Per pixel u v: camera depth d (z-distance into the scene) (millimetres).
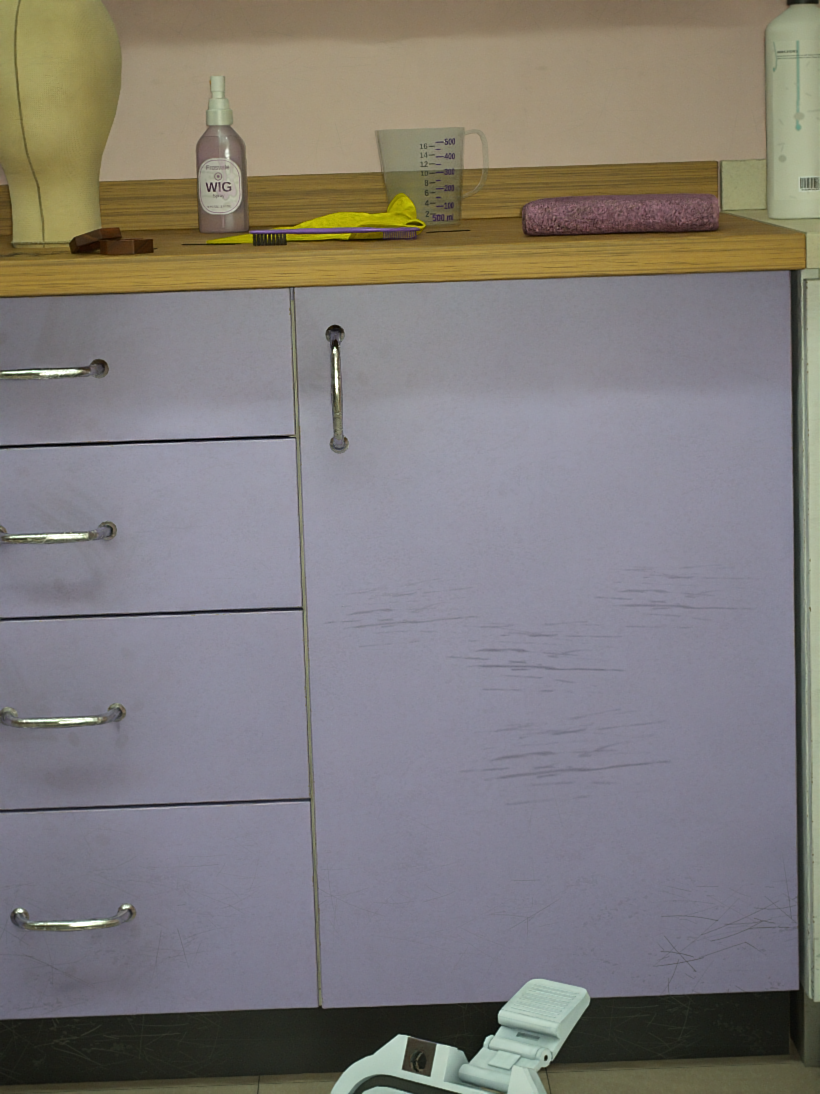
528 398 2737
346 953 2821
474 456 2745
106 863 2801
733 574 2769
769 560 2768
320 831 2801
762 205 3272
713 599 2773
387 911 2816
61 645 2765
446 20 3250
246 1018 2897
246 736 2784
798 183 2951
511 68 3260
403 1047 1342
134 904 2809
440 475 2747
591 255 2636
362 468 2744
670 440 2746
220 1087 2877
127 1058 2901
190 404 2730
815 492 2717
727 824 2809
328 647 2772
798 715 2821
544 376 2734
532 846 2808
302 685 2777
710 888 2819
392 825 2802
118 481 2741
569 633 2775
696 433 2746
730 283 2723
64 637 2764
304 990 2827
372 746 2788
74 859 2800
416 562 2760
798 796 2841
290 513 2750
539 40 3256
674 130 3276
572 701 2786
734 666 2784
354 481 2746
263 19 3245
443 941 2822
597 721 2789
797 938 2830
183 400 2730
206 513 2748
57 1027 2894
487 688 2782
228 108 3098
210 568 2756
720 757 2798
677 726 2792
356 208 3262
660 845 2811
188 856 2802
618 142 3276
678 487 2754
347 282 2635
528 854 2809
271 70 3254
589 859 2812
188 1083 2892
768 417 2745
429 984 2829
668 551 2764
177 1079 2905
